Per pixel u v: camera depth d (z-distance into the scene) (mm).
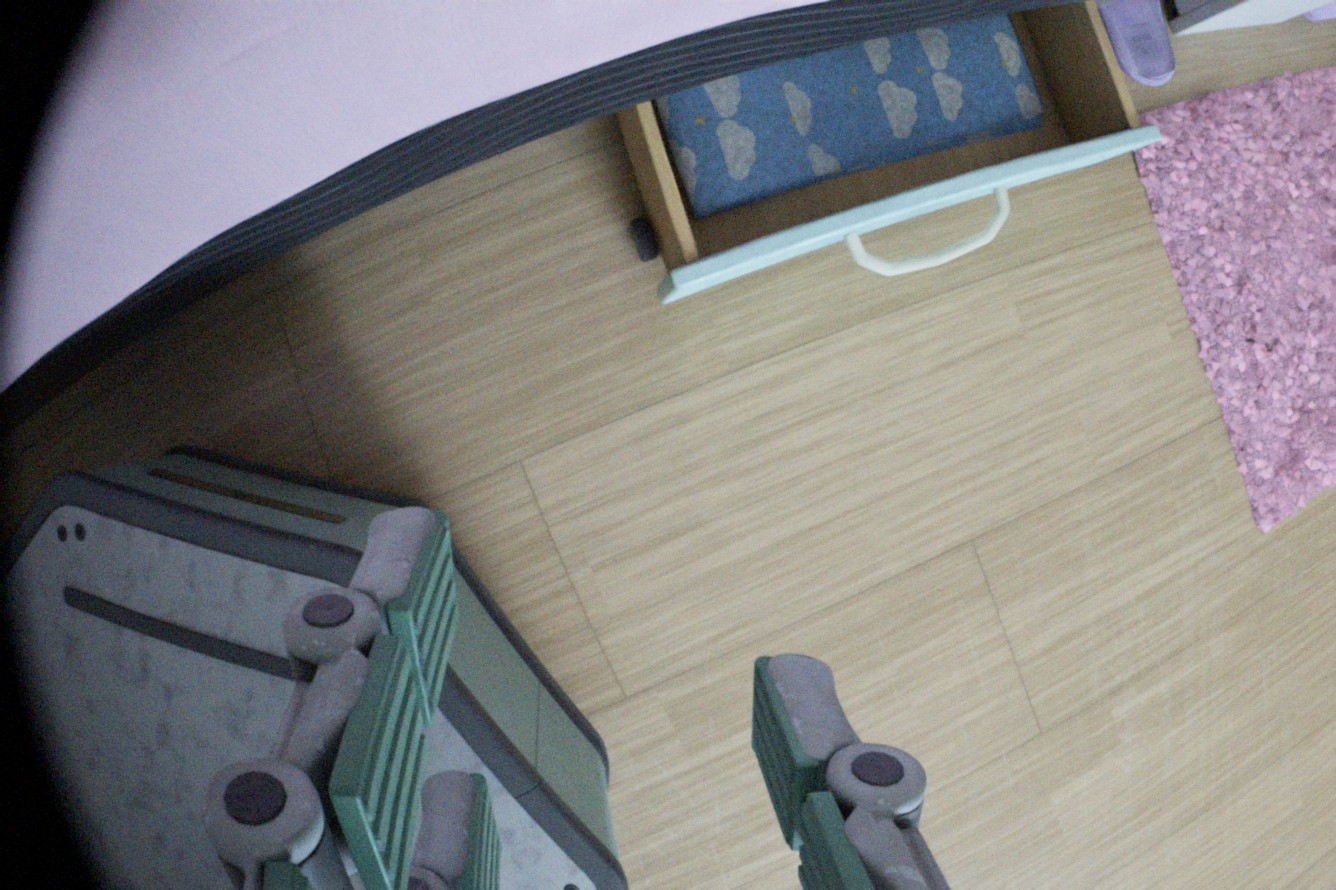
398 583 101
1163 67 783
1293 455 885
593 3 282
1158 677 835
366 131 289
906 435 717
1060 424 773
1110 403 793
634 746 637
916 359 716
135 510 274
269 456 506
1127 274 793
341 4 181
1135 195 793
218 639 296
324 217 373
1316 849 962
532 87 360
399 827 78
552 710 501
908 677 729
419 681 102
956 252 648
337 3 177
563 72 348
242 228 311
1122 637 814
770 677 148
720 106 577
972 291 733
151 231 225
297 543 318
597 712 624
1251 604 878
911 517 722
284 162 260
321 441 526
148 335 430
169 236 246
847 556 702
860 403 700
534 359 594
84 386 417
